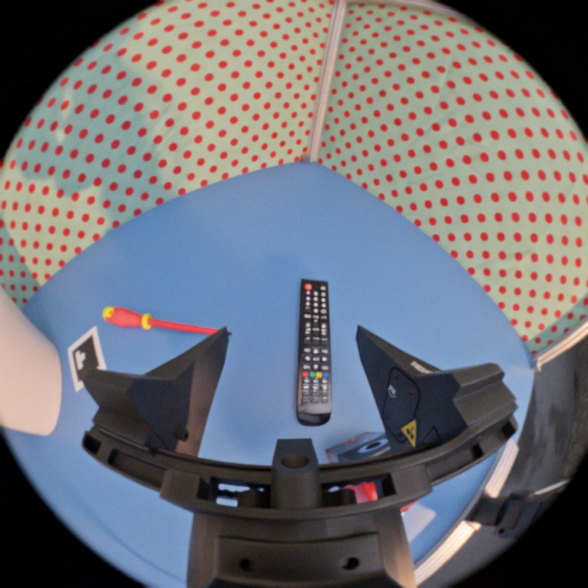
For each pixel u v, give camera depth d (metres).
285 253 0.399
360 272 0.397
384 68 0.287
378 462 0.051
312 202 0.511
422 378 0.064
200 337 0.290
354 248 0.432
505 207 0.293
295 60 0.326
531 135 0.132
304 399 0.245
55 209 0.217
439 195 0.426
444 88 0.228
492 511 0.090
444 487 0.185
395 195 0.532
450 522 0.137
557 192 0.148
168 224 0.416
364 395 0.273
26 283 0.211
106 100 0.150
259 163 0.579
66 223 0.266
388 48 0.226
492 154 0.251
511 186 0.254
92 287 0.301
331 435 0.239
